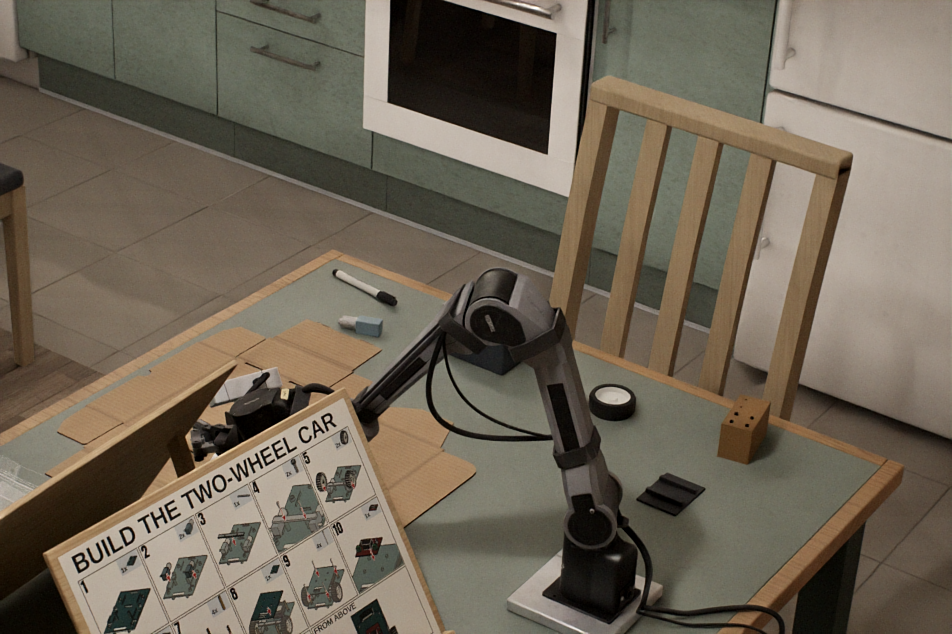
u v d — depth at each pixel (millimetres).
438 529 2519
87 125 5366
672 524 2555
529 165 4508
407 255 4794
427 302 3043
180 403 2231
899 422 4232
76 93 5467
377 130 4734
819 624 2786
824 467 2692
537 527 2534
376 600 2238
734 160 4235
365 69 4682
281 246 4800
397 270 4723
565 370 2221
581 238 3141
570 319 3201
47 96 5524
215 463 2118
